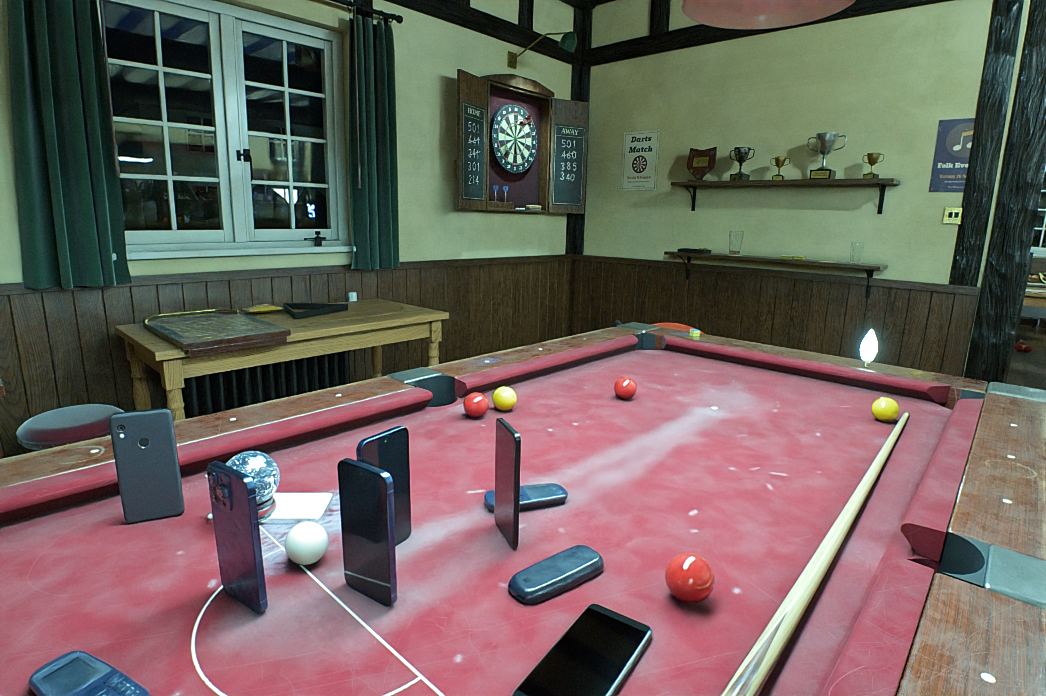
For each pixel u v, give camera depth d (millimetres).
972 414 1053
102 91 2113
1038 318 6078
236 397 2644
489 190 3763
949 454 860
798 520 736
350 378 3236
